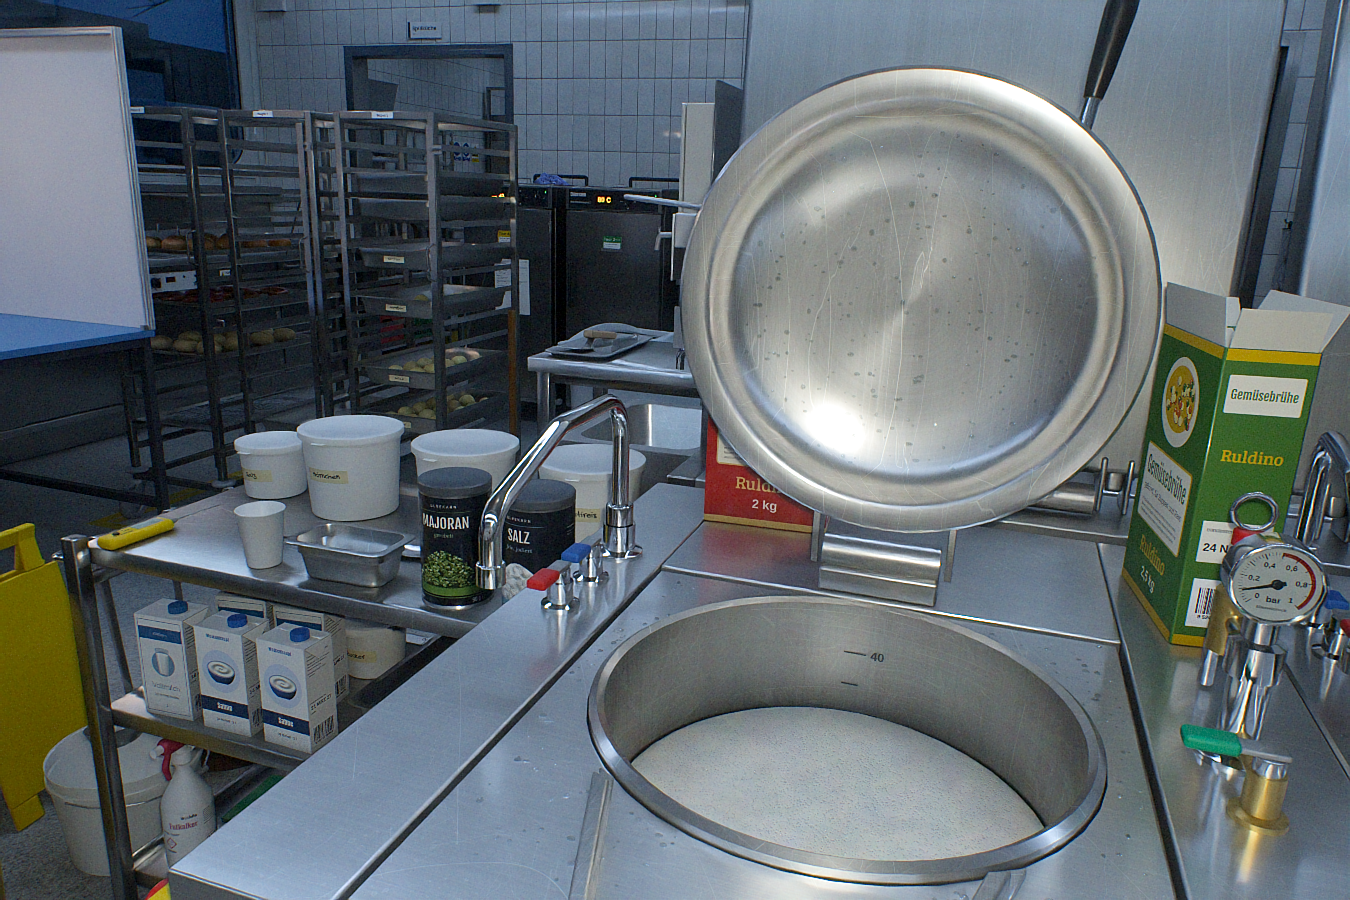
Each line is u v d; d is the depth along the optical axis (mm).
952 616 1025
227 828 646
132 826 1815
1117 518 1360
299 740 1513
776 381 1064
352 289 3241
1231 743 682
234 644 1510
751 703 1046
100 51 2983
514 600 1018
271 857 620
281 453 1764
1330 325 885
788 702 1054
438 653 1695
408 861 621
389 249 3152
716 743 954
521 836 649
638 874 617
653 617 989
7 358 2731
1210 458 918
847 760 931
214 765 2165
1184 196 1289
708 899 597
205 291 3390
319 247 3230
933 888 614
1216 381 904
